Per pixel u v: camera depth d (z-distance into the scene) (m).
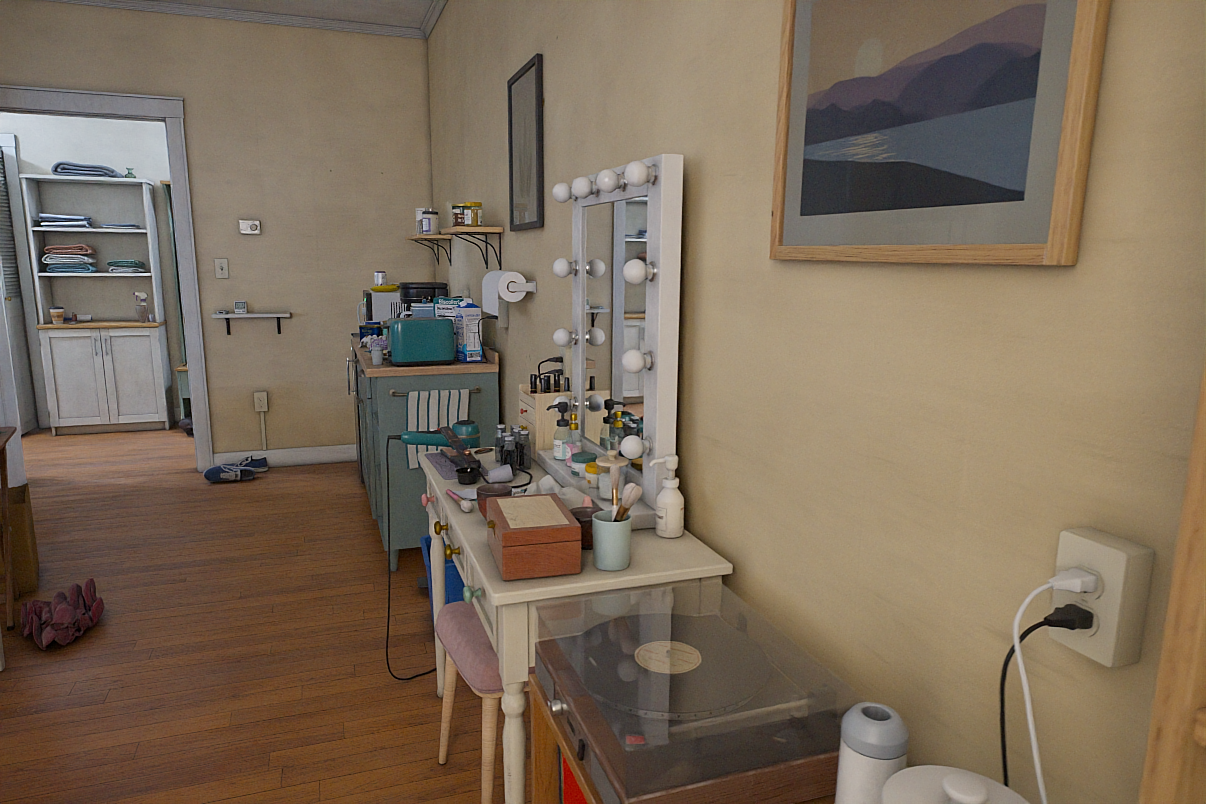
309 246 4.874
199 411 4.821
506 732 1.426
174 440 5.714
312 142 4.775
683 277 1.684
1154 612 0.761
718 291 1.541
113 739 2.200
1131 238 0.761
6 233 5.732
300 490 4.525
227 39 4.539
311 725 2.268
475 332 3.389
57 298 5.935
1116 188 0.772
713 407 1.588
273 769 2.074
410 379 3.238
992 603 0.945
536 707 1.335
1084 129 0.784
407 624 2.890
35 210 5.684
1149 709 0.771
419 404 3.204
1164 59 0.724
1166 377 0.737
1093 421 0.808
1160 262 0.737
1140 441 0.764
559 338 2.082
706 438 1.624
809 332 1.264
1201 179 0.700
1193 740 0.415
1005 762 0.797
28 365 5.961
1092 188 0.796
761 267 1.388
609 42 2.012
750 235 1.417
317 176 4.818
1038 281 0.860
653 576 1.430
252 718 2.301
